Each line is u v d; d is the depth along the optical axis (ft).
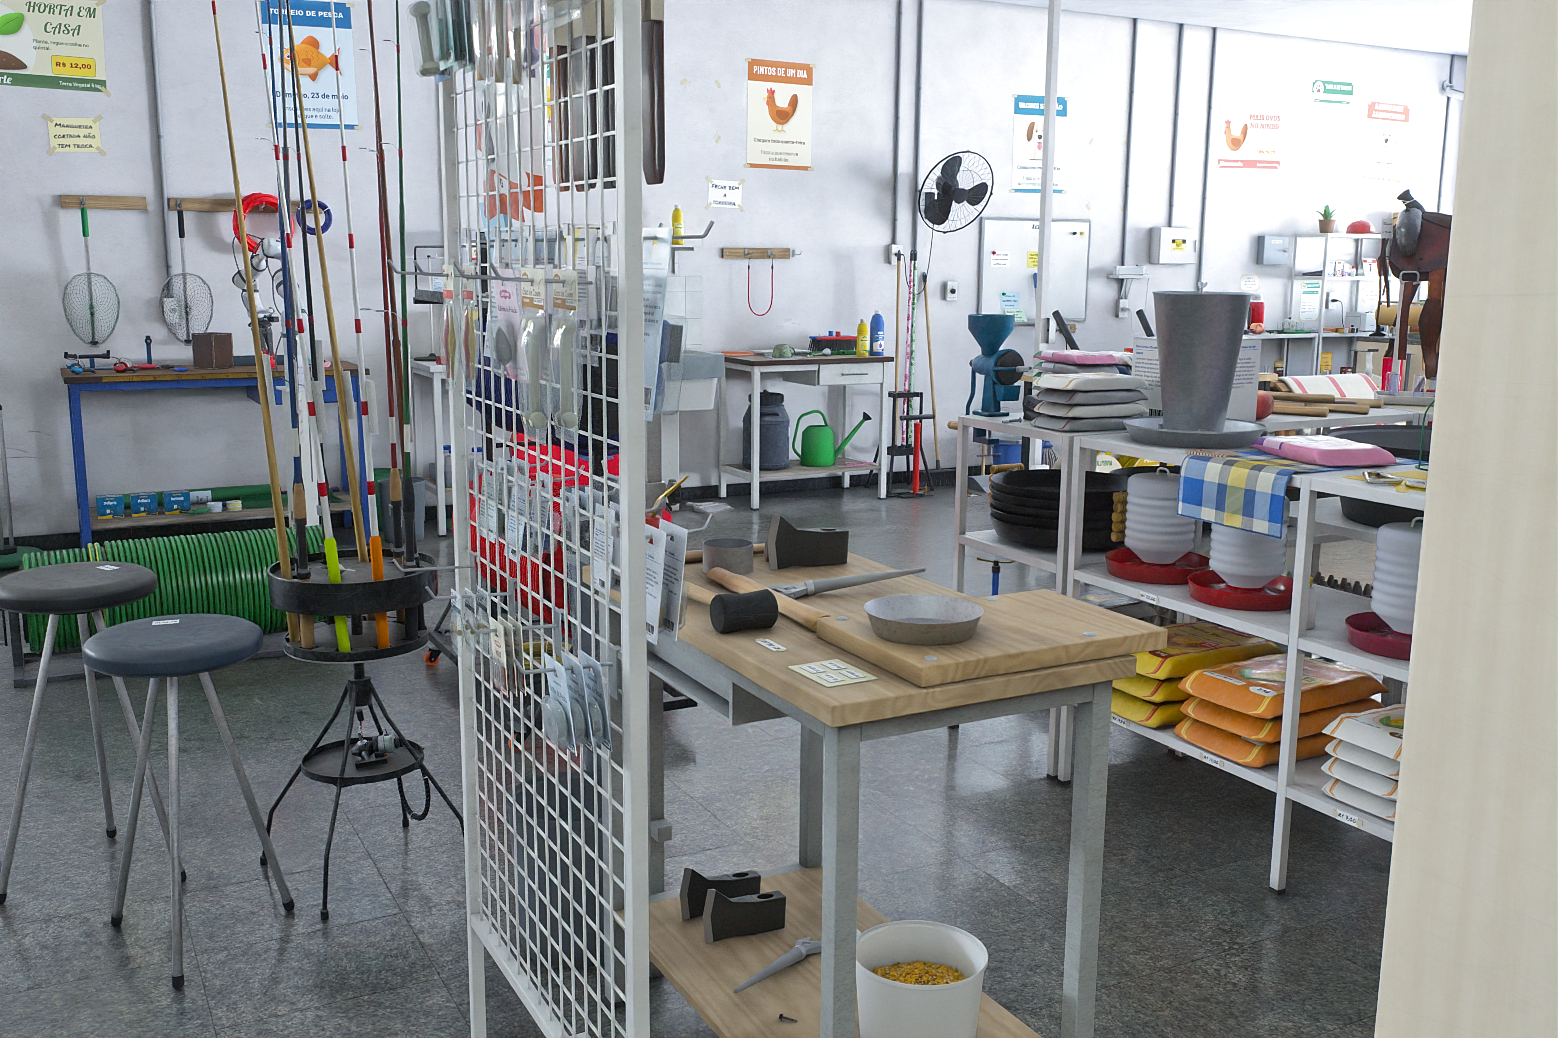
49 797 12.012
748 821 11.645
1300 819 11.797
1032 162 29.458
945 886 10.475
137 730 10.251
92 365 21.265
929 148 28.227
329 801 11.983
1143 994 8.961
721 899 8.193
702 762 12.991
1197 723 11.126
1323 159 33.388
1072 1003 6.866
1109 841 11.314
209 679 9.326
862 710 5.848
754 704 7.154
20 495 21.617
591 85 5.917
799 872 9.164
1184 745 11.106
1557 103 0.959
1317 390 23.645
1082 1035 6.884
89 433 21.924
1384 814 9.606
